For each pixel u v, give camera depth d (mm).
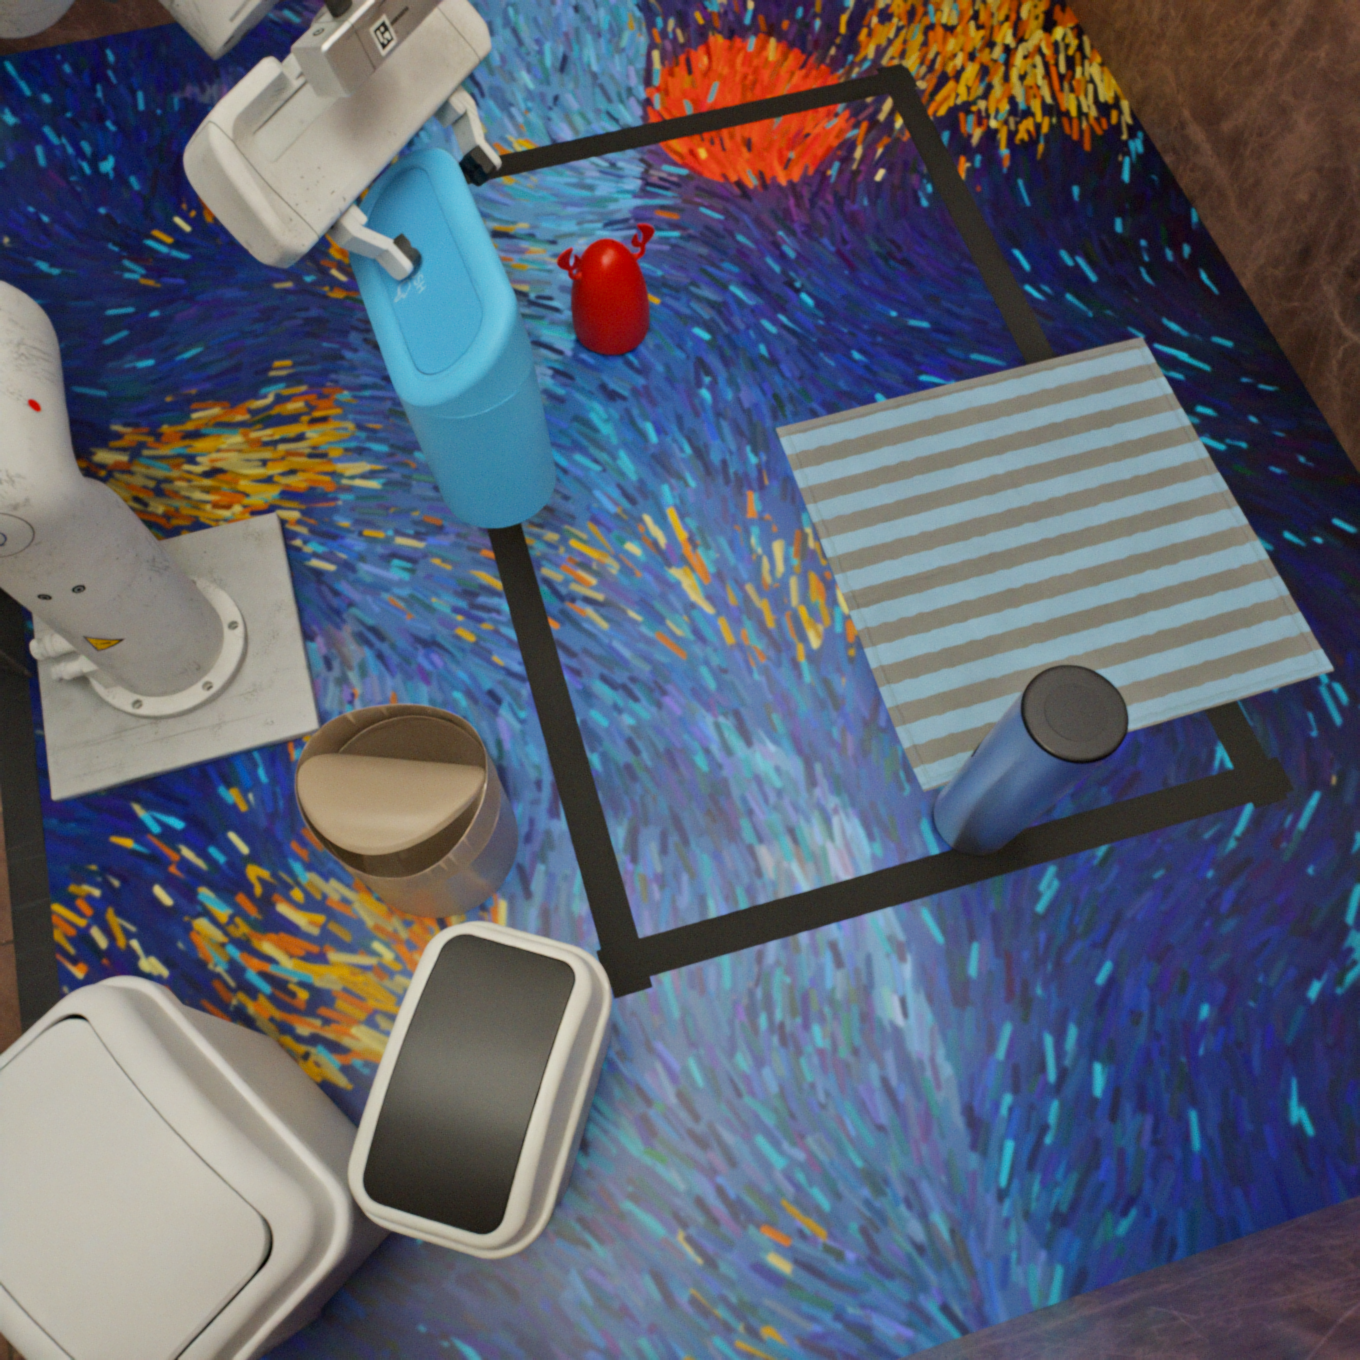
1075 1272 741
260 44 1160
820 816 856
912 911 829
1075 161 1109
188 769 866
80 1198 500
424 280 637
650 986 807
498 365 606
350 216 605
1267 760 876
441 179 643
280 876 835
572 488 963
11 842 846
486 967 559
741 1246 745
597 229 1071
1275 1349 524
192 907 826
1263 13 941
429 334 626
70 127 1114
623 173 1098
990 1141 770
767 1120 774
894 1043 794
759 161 1106
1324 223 939
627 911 827
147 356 1011
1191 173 1078
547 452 709
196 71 1145
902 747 878
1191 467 976
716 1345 723
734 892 834
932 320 1034
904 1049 793
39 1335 484
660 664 902
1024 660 905
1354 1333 513
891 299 1043
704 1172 761
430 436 651
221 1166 511
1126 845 850
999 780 707
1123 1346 600
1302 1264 645
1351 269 924
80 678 883
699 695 893
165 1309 496
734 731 881
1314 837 853
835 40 1170
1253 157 995
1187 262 1062
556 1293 733
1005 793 713
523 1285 735
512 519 727
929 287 1049
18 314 653
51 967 812
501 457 668
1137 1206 756
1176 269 1059
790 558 940
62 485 637
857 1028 798
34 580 684
